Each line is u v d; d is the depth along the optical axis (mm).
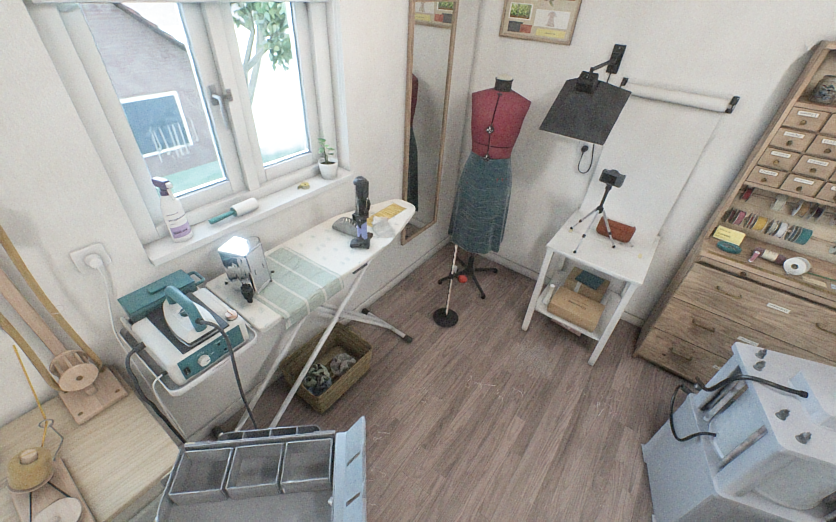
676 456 1639
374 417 2007
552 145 2441
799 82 1570
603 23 1982
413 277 2958
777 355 1403
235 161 1550
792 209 1854
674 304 2089
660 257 2356
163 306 1193
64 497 991
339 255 1669
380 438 1918
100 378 1274
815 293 1682
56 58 992
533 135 2486
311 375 2088
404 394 2127
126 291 1295
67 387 1123
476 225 2533
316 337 2185
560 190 2549
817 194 1645
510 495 1737
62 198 1054
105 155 1162
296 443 877
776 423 1177
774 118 1707
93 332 1263
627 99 1852
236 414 1980
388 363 2291
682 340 2156
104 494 1017
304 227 1860
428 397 2120
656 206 2208
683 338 2147
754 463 1222
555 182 2544
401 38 1875
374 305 2685
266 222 1660
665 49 1878
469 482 1772
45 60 920
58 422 1167
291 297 1437
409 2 1811
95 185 1103
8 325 978
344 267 1603
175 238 1372
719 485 1349
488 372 2277
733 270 1839
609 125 1815
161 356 1095
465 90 2571
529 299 2823
